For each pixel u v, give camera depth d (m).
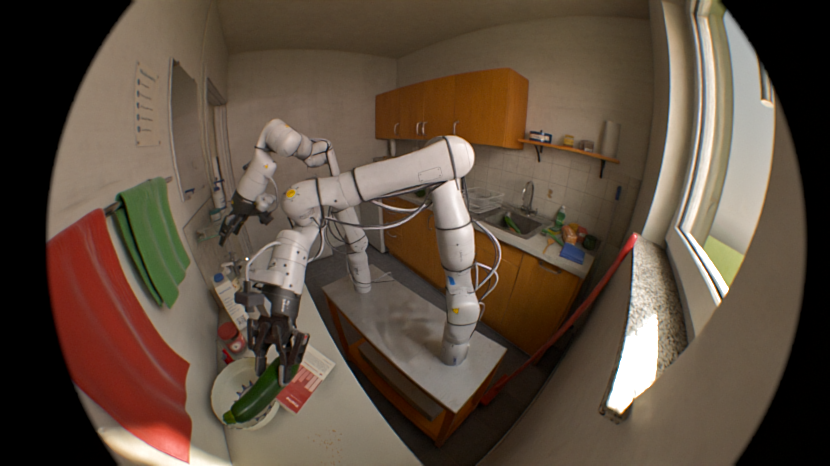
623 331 0.231
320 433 0.344
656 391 0.099
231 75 1.231
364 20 1.234
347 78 2.083
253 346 0.288
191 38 0.302
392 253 2.745
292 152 0.444
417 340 0.835
